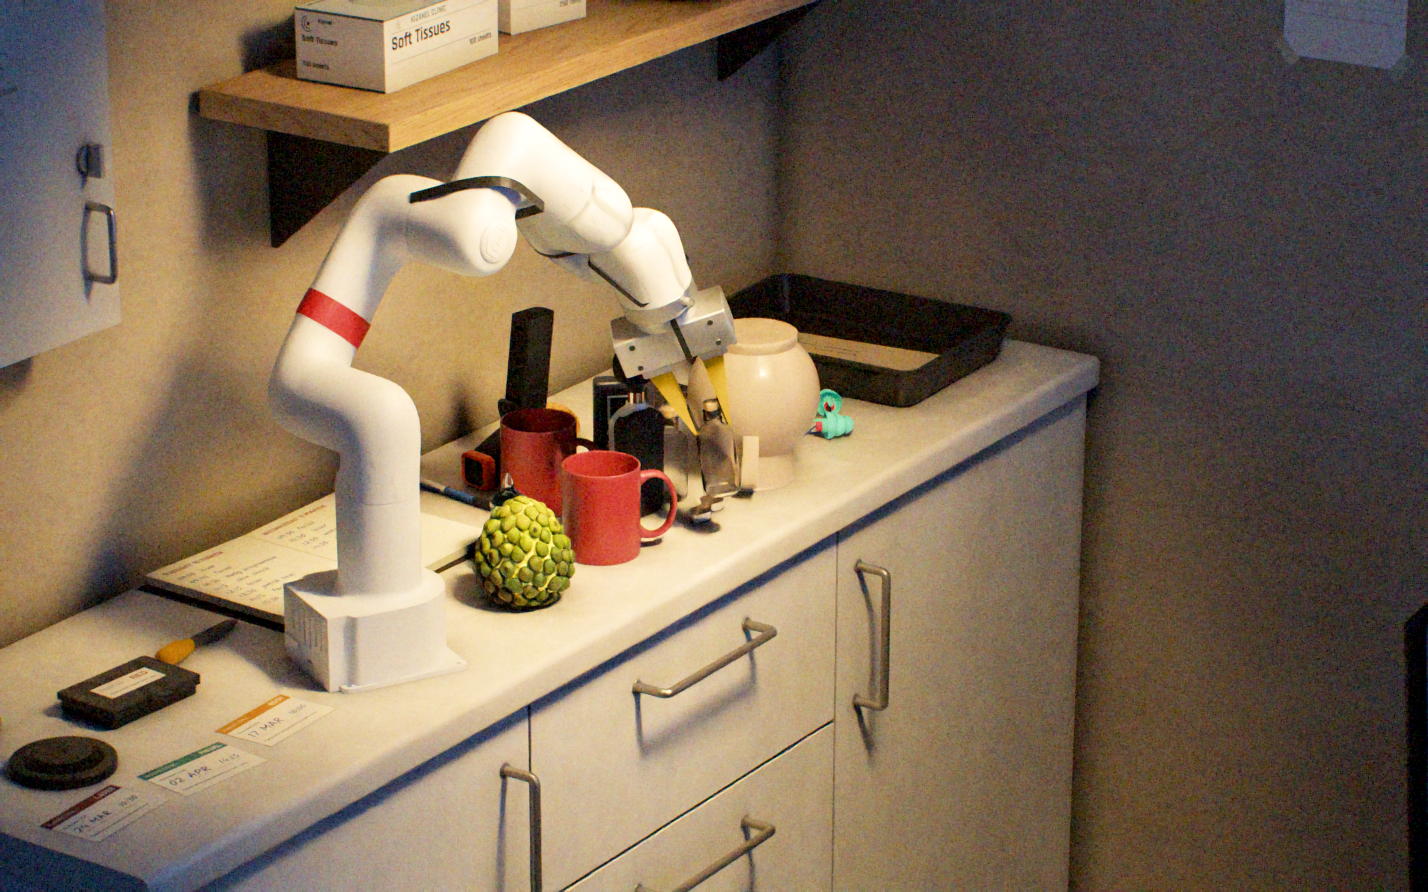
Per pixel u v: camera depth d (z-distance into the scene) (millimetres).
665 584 3943
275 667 3739
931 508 4381
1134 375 4634
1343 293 4447
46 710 3641
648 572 3974
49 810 3436
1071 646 4751
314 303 3727
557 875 3876
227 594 3874
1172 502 4655
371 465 3647
